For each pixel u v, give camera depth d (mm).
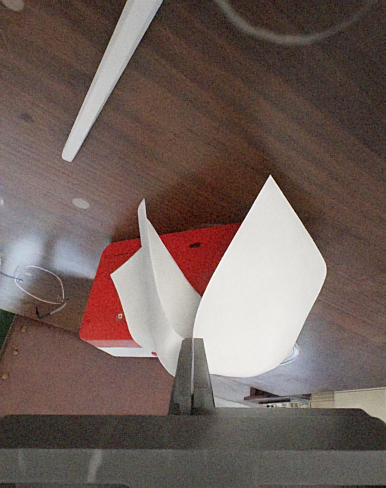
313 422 96
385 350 456
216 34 163
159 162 236
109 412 728
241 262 206
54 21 169
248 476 81
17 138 237
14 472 82
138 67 182
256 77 177
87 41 175
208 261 269
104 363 745
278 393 743
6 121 226
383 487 88
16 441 85
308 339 463
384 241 271
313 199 244
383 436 88
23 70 193
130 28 154
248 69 175
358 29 153
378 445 84
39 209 303
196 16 158
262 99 187
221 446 83
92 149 235
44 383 684
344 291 344
